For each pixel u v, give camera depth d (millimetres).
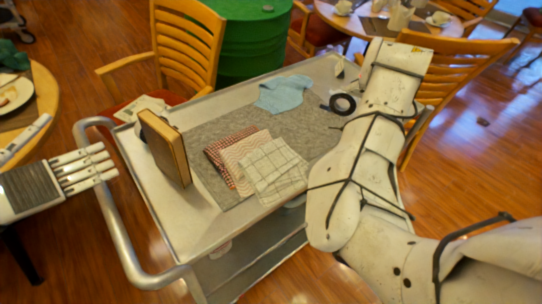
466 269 191
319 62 1081
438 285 200
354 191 324
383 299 247
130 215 1441
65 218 1402
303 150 741
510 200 1720
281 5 1361
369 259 268
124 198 1506
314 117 840
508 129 2210
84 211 1436
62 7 3050
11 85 986
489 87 2634
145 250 1324
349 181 323
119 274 1243
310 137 778
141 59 1328
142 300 1180
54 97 985
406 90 401
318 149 748
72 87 2124
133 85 2206
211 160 663
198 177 653
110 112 1295
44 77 1059
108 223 491
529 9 2851
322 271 1325
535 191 1788
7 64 1033
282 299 1226
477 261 182
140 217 1438
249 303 1205
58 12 2960
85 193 1508
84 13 3003
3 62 1021
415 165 1857
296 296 1240
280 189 649
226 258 842
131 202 1493
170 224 570
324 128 809
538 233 157
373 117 376
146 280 433
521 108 2428
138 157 683
